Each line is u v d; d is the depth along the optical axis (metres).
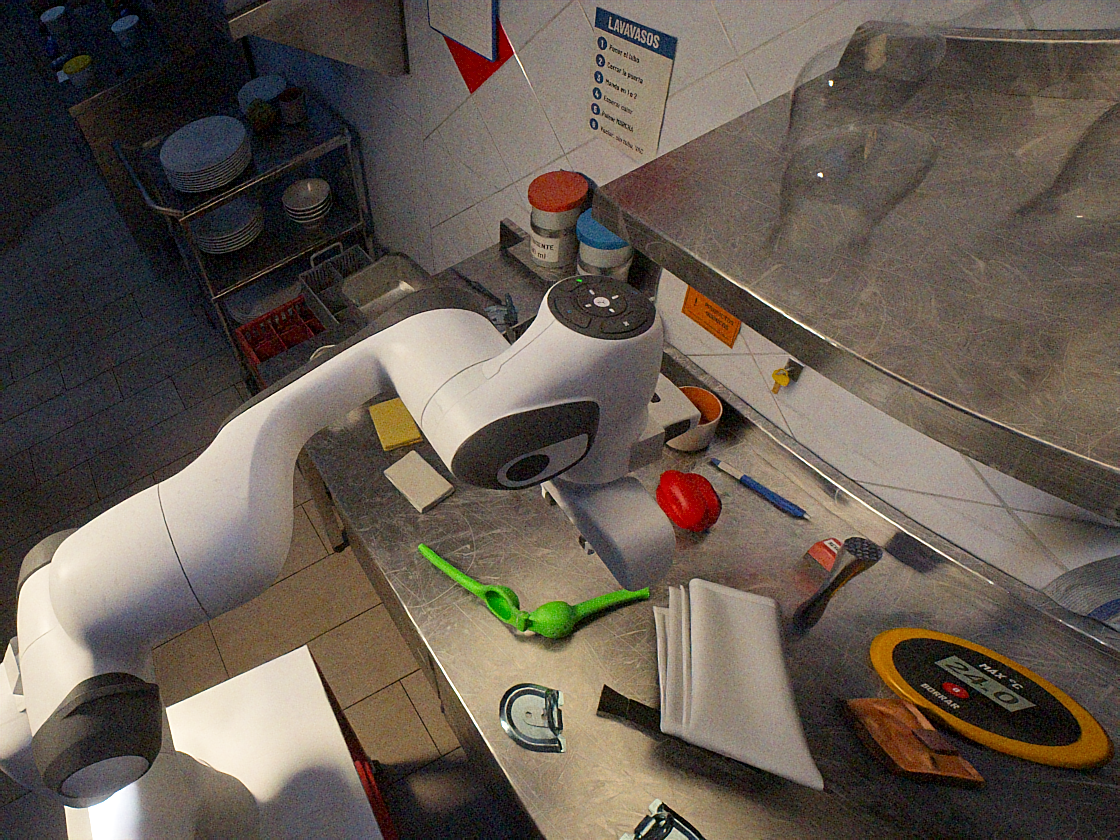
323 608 2.113
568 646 1.073
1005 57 0.708
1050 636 0.950
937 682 0.941
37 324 3.368
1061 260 0.603
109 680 0.548
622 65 1.081
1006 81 0.714
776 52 0.863
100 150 2.861
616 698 0.987
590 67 1.149
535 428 0.509
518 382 0.515
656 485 1.186
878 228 0.658
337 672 1.990
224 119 2.196
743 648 0.947
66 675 0.554
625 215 0.760
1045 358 0.559
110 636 0.527
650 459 0.597
